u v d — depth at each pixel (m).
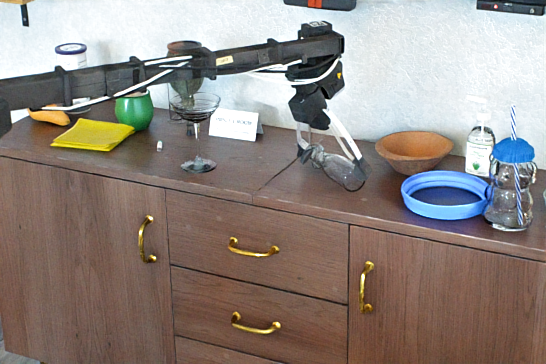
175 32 2.693
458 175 2.258
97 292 2.570
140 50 2.762
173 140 2.547
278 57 1.972
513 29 2.299
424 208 2.124
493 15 2.307
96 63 2.842
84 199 2.475
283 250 2.273
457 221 2.118
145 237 2.435
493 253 2.051
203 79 2.507
